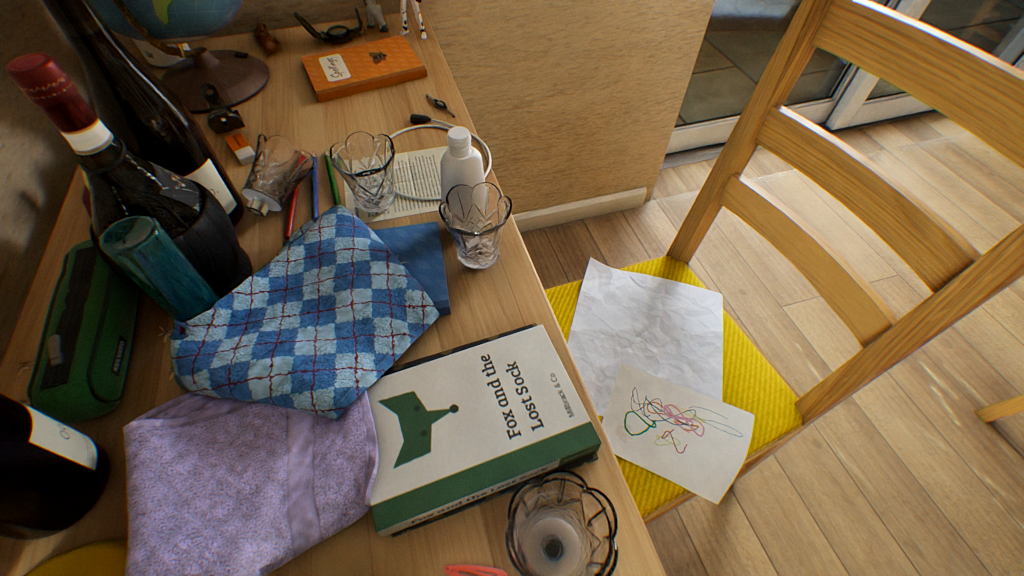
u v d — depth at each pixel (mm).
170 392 458
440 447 398
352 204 614
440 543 379
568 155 1404
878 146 1857
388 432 405
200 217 446
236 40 880
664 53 1230
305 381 405
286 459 392
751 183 757
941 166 1783
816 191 1702
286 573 367
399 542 380
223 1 642
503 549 377
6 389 460
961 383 1251
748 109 702
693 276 903
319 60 808
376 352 443
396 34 893
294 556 362
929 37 509
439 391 428
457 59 1085
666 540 1030
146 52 795
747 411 736
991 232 1579
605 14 1104
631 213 1636
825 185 656
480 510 394
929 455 1139
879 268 1487
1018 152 466
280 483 381
